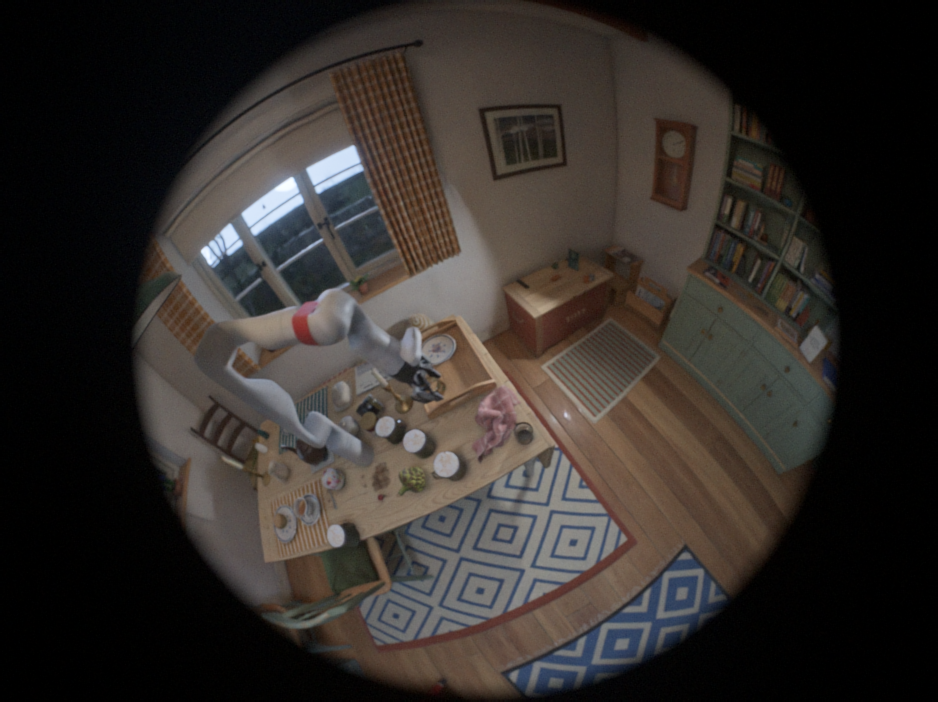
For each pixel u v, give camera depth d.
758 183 0.553
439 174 1.049
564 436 1.478
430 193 1.105
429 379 0.634
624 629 0.558
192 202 0.479
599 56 0.792
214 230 0.681
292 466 0.837
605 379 1.671
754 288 0.901
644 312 1.888
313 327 0.325
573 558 0.961
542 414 1.614
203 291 0.802
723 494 0.879
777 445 0.760
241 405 1.259
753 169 0.532
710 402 1.309
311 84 0.477
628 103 1.040
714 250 1.080
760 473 0.819
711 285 1.045
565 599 0.802
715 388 1.282
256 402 0.386
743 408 1.052
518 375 1.863
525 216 1.560
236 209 0.713
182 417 0.790
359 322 0.415
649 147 1.185
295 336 0.332
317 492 0.745
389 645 0.637
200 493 0.664
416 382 0.518
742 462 0.941
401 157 0.899
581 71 0.881
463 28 0.529
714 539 0.722
